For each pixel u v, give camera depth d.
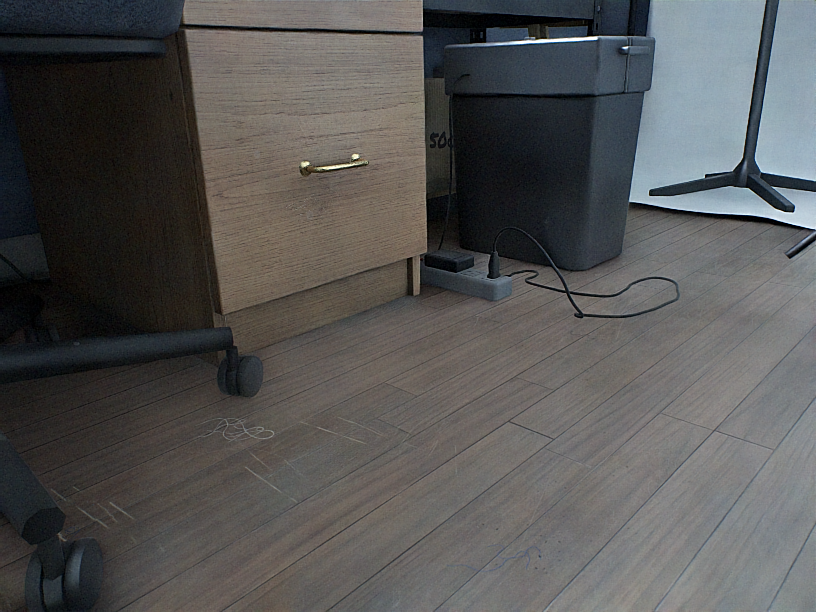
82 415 0.757
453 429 0.705
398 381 0.816
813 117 1.948
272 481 0.624
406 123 0.992
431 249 1.408
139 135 0.846
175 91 0.759
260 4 0.777
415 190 1.038
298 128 0.852
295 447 0.679
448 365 0.856
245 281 0.841
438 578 0.500
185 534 0.557
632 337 0.928
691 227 1.530
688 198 1.803
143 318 0.989
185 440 0.699
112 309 1.062
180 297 0.888
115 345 0.687
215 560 0.526
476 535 0.545
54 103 1.002
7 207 1.221
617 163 1.215
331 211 0.921
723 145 2.118
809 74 1.936
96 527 0.569
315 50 0.846
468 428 0.706
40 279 1.272
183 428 0.722
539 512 0.571
